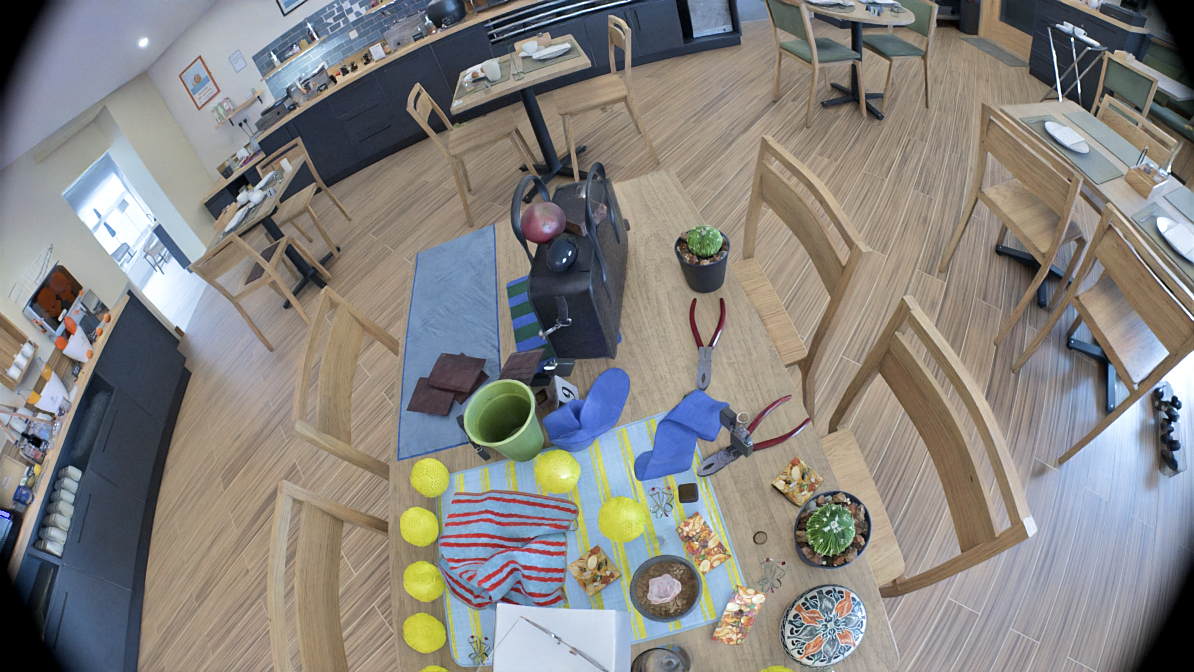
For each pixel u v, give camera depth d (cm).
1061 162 73.0
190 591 140.2
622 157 265.0
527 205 256.6
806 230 96.1
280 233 245.3
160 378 223.1
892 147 217.4
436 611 59.8
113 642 98.5
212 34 265.3
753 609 49.9
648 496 65.3
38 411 127.2
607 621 45.6
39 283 134.1
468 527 66.0
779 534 56.6
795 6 191.2
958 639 77.4
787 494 58.9
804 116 254.5
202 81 296.1
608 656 42.8
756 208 116.8
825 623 41.5
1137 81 106.4
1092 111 157.5
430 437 81.6
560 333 77.2
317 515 76.8
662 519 62.5
